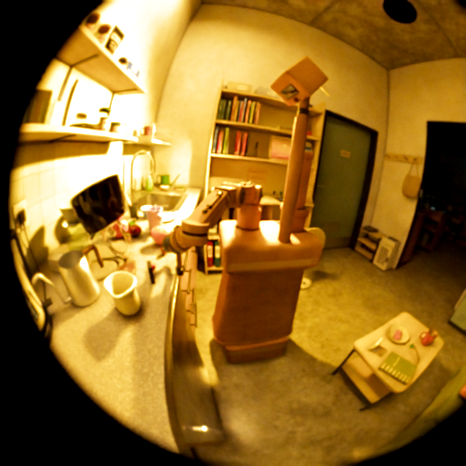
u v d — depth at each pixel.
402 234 2.213
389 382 0.403
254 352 0.838
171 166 1.598
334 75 1.918
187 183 1.710
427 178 6.242
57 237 0.261
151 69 0.876
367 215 2.780
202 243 0.331
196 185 1.752
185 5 0.687
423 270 2.226
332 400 0.564
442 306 1.307
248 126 1.573
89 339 0.111
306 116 0.594
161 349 0.199
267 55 1.573
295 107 1.720
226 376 0.702
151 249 0.517
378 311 1.426
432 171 6.023
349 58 1.903
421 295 1.602
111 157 0.714
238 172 1.868
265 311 0.818
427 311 1.295
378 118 2.358
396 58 1.729
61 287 0.152
